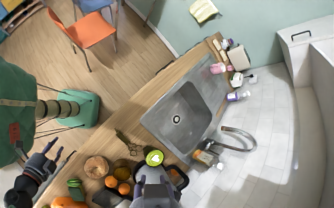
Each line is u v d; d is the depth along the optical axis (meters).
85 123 0.878
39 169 0.110
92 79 1.067
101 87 1.120
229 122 0.625
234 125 0.573
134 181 0.387
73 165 0.291
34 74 0.663
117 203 0.319
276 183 0.166
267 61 0.649
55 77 0.831
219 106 0.713
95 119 0.982
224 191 0.309
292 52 0.232
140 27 1.357
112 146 0.379
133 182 0.405
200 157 0.512
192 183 0.456
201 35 1.029
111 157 0.373
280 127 0.302
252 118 0.493
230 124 0.605
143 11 1.228
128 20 1.264
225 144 0.475
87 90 1.039
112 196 0.339
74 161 0.296
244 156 0.374
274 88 0.468
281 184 0.146
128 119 0.417
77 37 0.622
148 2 1.036
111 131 0.382
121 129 0.401
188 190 0.431
